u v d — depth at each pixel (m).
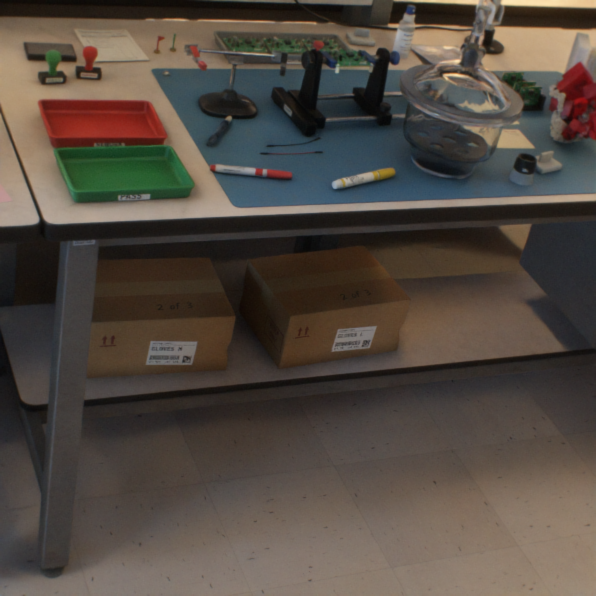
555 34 2.778
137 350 2.427
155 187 1.823
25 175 1.838
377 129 2.182
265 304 2.588
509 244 3.607
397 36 2.472
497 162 2.156
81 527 2.365
